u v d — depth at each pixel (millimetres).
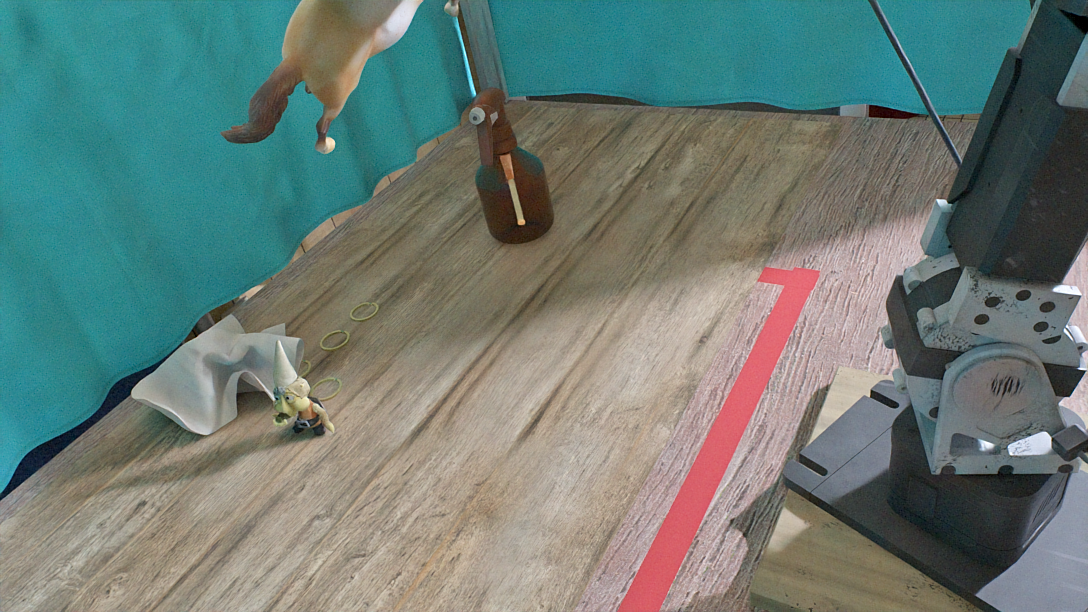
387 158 1138
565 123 1172
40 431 796
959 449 457
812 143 991
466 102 1290
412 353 804
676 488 612
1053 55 346
